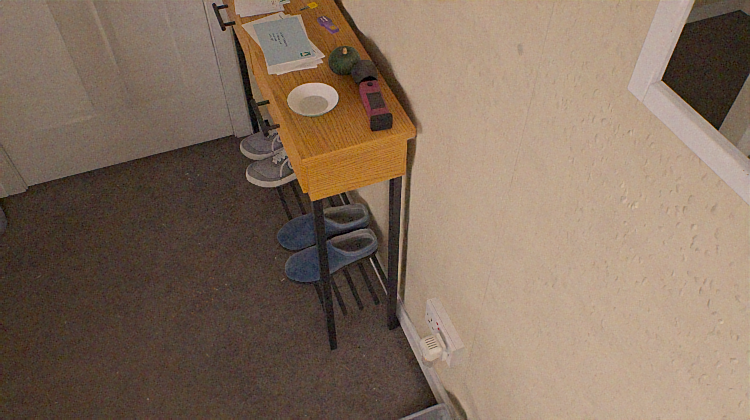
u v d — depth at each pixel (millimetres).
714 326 636
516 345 1140
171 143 2399
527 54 827
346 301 1979
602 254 792
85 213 2223
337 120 1283
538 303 1006
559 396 1029
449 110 1129
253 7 1553
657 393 764
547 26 766
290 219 1963
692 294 654
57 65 2013
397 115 1292
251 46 1456
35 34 1917
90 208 2239
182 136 2395
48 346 1877
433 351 1421
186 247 2122
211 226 2182
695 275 642
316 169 1271
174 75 2199
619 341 811
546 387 1067
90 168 2343
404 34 1236
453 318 1451
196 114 2346
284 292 2001
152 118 2287
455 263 1330
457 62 1040
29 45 1934
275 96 1334
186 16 2054
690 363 688
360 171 1325
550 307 970
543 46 787
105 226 2183
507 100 914
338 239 1832
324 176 1295
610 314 814
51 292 2003
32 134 2153
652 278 710
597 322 850
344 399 1765
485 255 1160
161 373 1818
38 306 1969
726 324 619
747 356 605
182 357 1852
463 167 1142
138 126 2289
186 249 2116
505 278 1102
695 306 655
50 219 2205
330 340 1818
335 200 2261
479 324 1295
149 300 1983
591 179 769
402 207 1594
